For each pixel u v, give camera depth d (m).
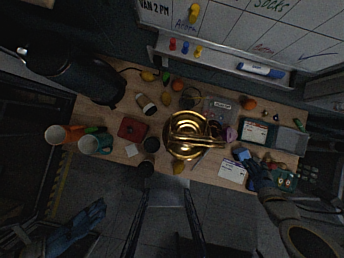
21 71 0.300
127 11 0.228
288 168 0.455
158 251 1.263
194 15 0.175
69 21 0.301
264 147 0.453
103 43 0.363
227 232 1.310
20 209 1.179
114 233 1.244
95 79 0.287
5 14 0.345
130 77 0.434
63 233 0.216
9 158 1.213
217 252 1.296
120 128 0.360
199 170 0.436
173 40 0.226
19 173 1.213
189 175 0.433
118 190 1.261
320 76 0.270
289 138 0.453
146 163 0.322
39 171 1.225
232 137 0.396
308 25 0.164
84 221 0.261
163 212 1.279
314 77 0.278
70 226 0.233
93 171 1.254
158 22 0.222
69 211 1.227
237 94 0.454
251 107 0.413
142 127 0.364
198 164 0.437
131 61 0.437
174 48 0.242
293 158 0.458
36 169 1.224
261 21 0.175
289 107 0.464
